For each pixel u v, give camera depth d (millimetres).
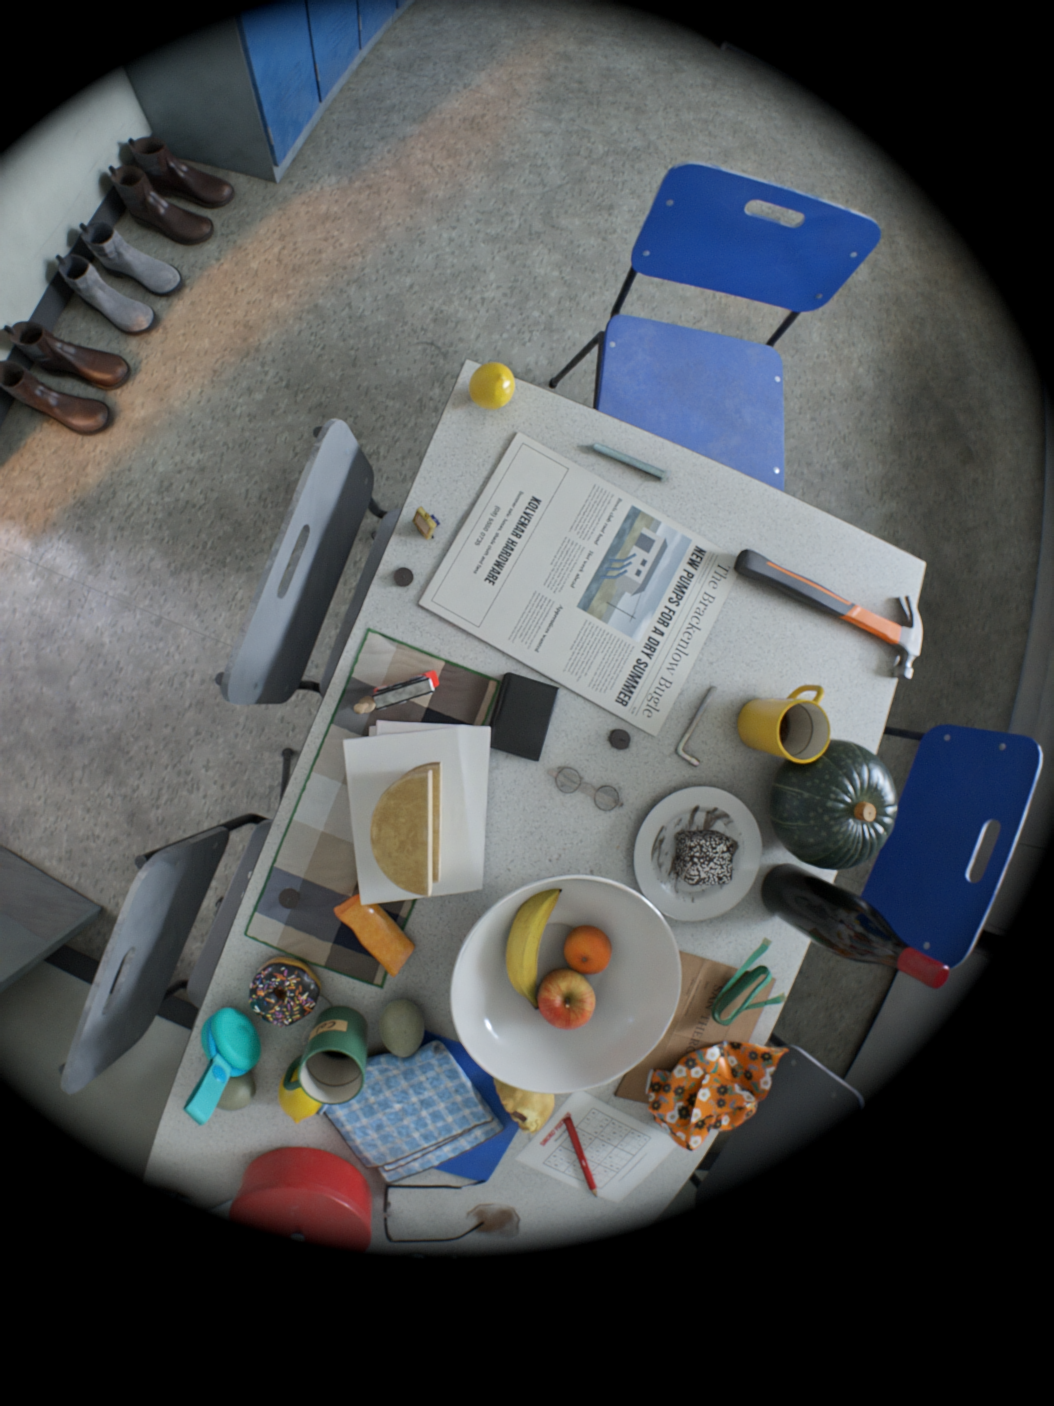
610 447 792
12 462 1479
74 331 1522
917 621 781
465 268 1597
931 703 1554
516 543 779
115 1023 713
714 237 907
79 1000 1202
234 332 1544
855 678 792
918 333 1670
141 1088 1030
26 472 1479
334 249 1583
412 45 1676
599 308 1607
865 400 1631
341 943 722
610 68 1708
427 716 755
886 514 1599
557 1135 710
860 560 809
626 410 1100
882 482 1608
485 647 768
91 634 1450
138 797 1419
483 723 758
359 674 755
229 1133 688
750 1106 669
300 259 1575
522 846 747
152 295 1543
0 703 1420
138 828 1412
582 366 1587
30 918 1186
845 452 1609
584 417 805
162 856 686
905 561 813
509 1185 700
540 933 689
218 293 1553
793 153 1715
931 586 1587
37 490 1476
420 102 1650
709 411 1110
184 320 1541
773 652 788
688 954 740
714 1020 715
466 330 1579
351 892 729
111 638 1452
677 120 1697
